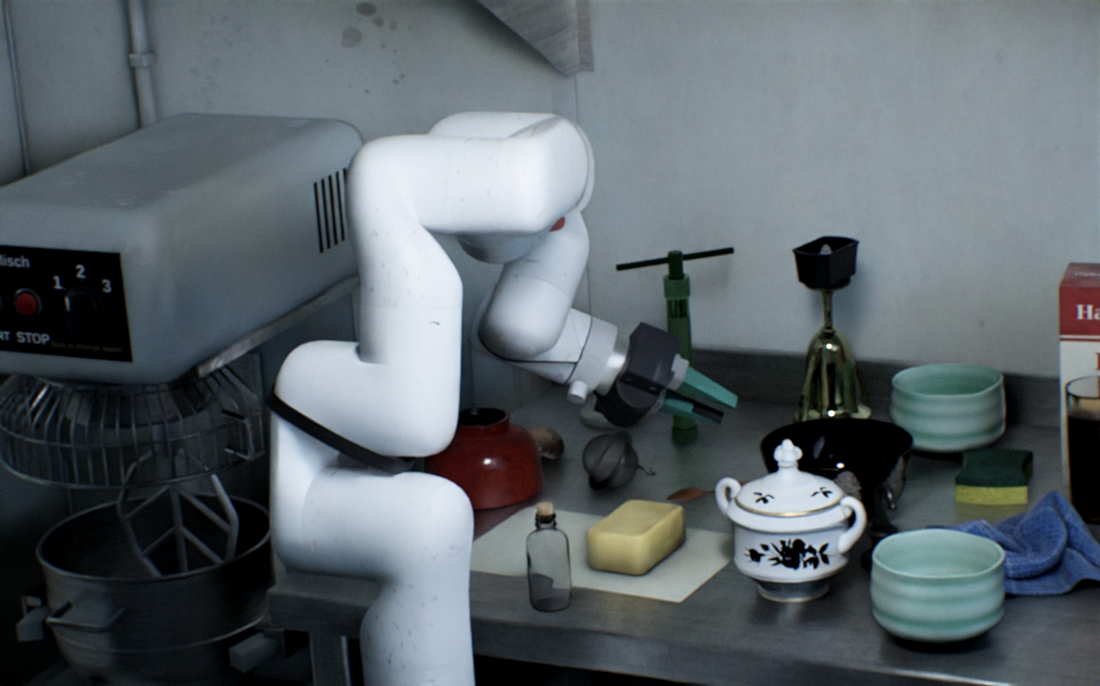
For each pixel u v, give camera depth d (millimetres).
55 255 2876
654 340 2824
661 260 2994
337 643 2747
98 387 2949
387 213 2374
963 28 2976
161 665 3035
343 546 2396
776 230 3140
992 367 3034
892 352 3125
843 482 2718
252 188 2999
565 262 2760
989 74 2979
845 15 3028
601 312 3267
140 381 2893
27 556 3624
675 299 3001
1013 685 2414
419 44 3263
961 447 2916
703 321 3214
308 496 2412
